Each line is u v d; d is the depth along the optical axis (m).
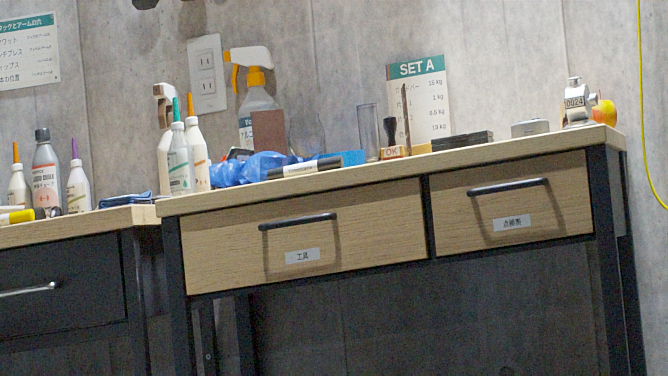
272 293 3.210
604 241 2.654
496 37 3.109
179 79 3.259
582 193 2.665
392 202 2.740
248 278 2.799
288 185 2.768
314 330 3.189
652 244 3.036
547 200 2.678
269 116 3.113
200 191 2.927
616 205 2.839
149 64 3.275
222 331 3.234
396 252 2.737
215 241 2.813
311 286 3.191
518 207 2.689
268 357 3.211
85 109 3.307
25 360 3.333
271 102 3.214
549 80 3.084
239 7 3.231
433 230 2.741
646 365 3.037
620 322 2.646
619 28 3.054
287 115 3.206
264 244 2.792
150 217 2.916
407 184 2.734
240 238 2.803
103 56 3.298
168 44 3.266
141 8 3.207
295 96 3.202
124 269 2.862
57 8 3.323
